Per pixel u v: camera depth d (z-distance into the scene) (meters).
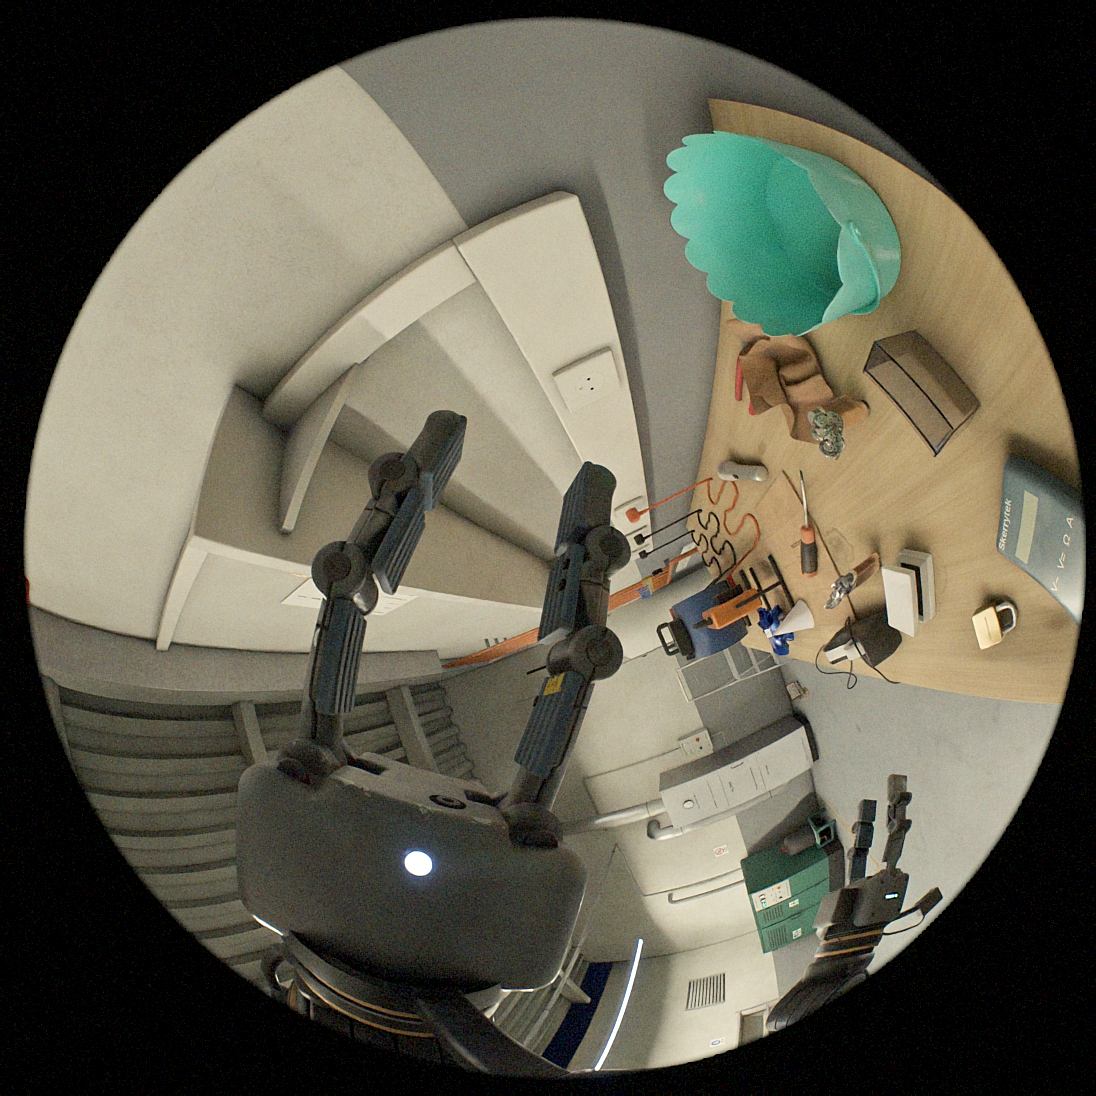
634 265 0.295
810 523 0.451
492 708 4.441
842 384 0.244
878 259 0.076
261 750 1.552
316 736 0.056
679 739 3.530
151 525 0.249
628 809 3.254
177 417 0.184
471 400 0.428
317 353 0.234
